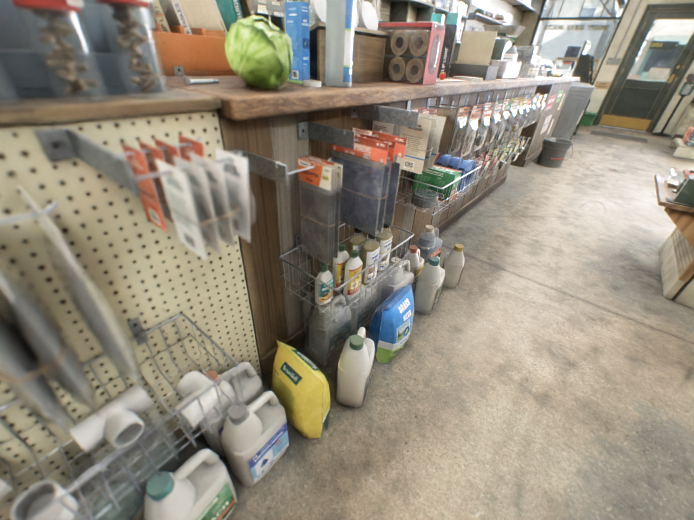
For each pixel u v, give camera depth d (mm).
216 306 837
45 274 520
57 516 494
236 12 1052
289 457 940
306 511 832
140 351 713
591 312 1580
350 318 1239
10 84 460
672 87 6126
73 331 587
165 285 697
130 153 486
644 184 3461
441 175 1366
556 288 1736
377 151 827
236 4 1042
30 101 460
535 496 890
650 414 1124
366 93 909
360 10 1120
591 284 1787
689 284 1622
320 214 811
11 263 482
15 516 468
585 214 2650
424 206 1332
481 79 1751
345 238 1264
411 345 1334
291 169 891
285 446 937
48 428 616
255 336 1064
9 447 580
